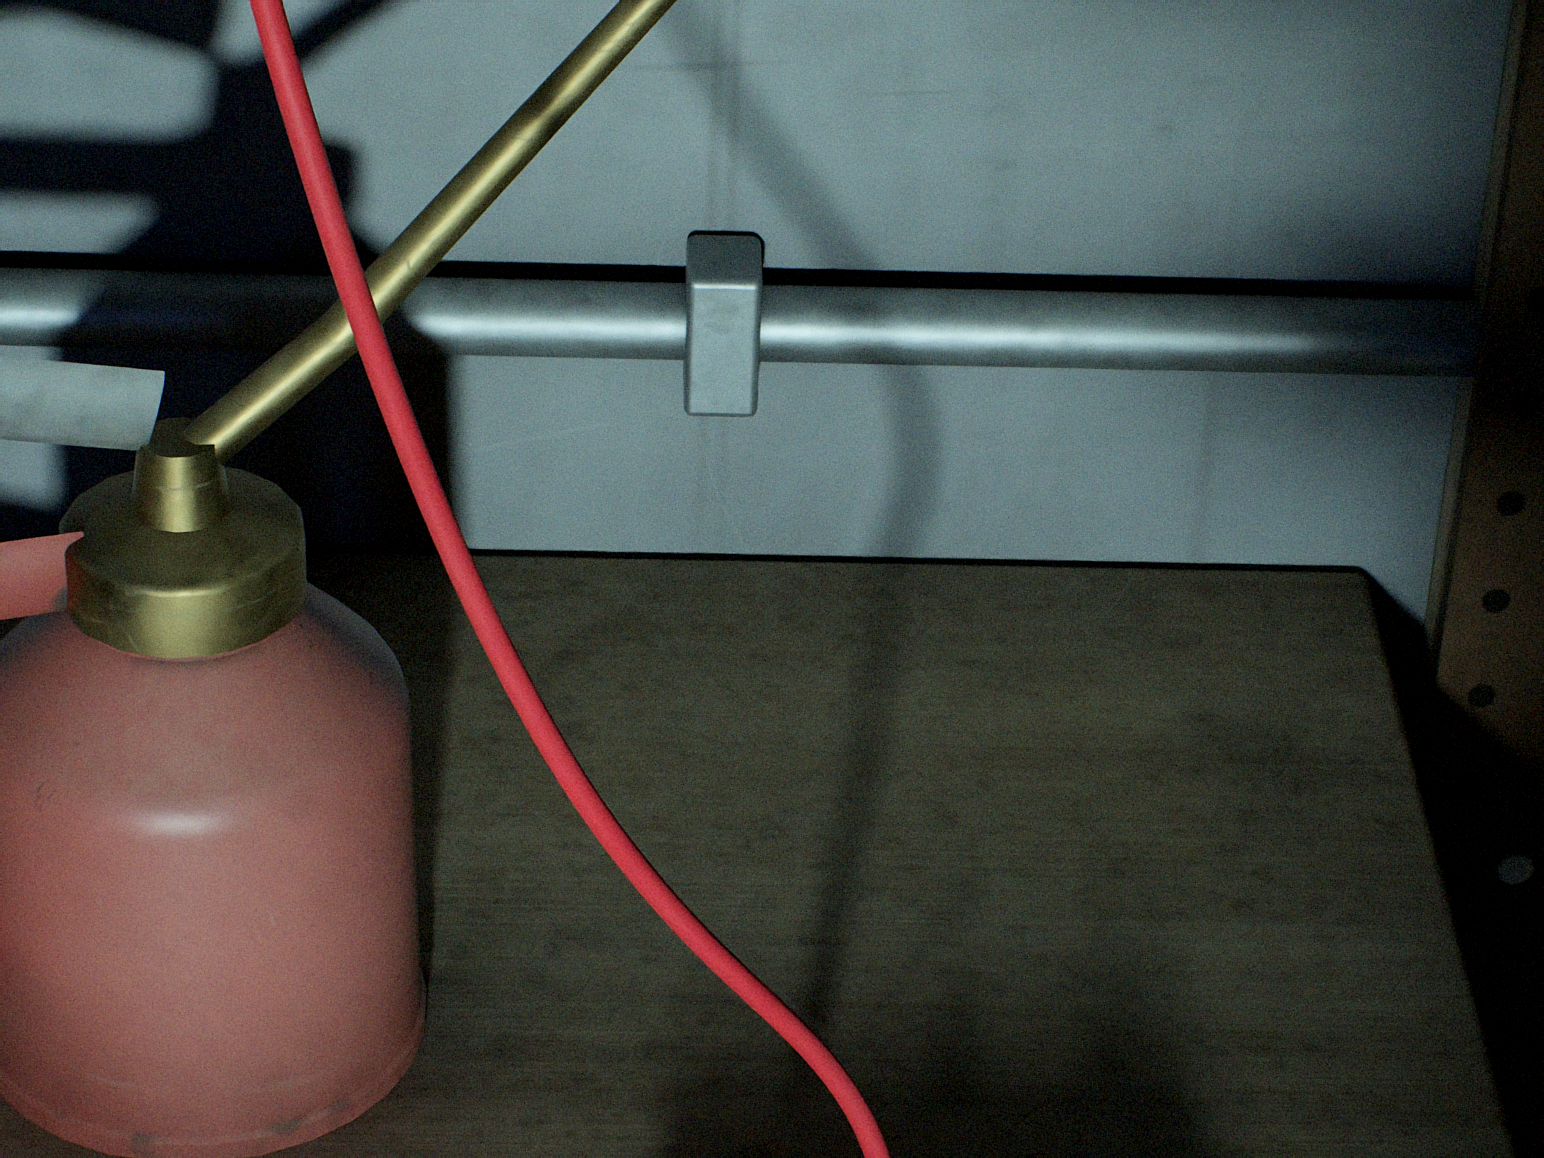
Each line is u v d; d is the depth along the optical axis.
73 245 0.929
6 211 0.924
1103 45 0.910
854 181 0.926
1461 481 0.943
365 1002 0.795
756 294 0.914
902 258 0.936
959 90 0.915
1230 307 0.930
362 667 0.781
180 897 0.762
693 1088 0.815
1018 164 0.924
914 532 0.974
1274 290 0.943
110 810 0.755
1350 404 0.959
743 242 0.926
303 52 0.906
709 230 0.931
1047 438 0.961
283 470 0.961
